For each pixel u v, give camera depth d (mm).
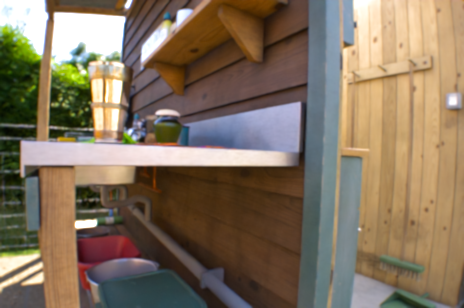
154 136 787
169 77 1091
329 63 523
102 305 551
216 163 460
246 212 766
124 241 1393
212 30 774
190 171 1083
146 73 1677
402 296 1544
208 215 973
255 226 726
